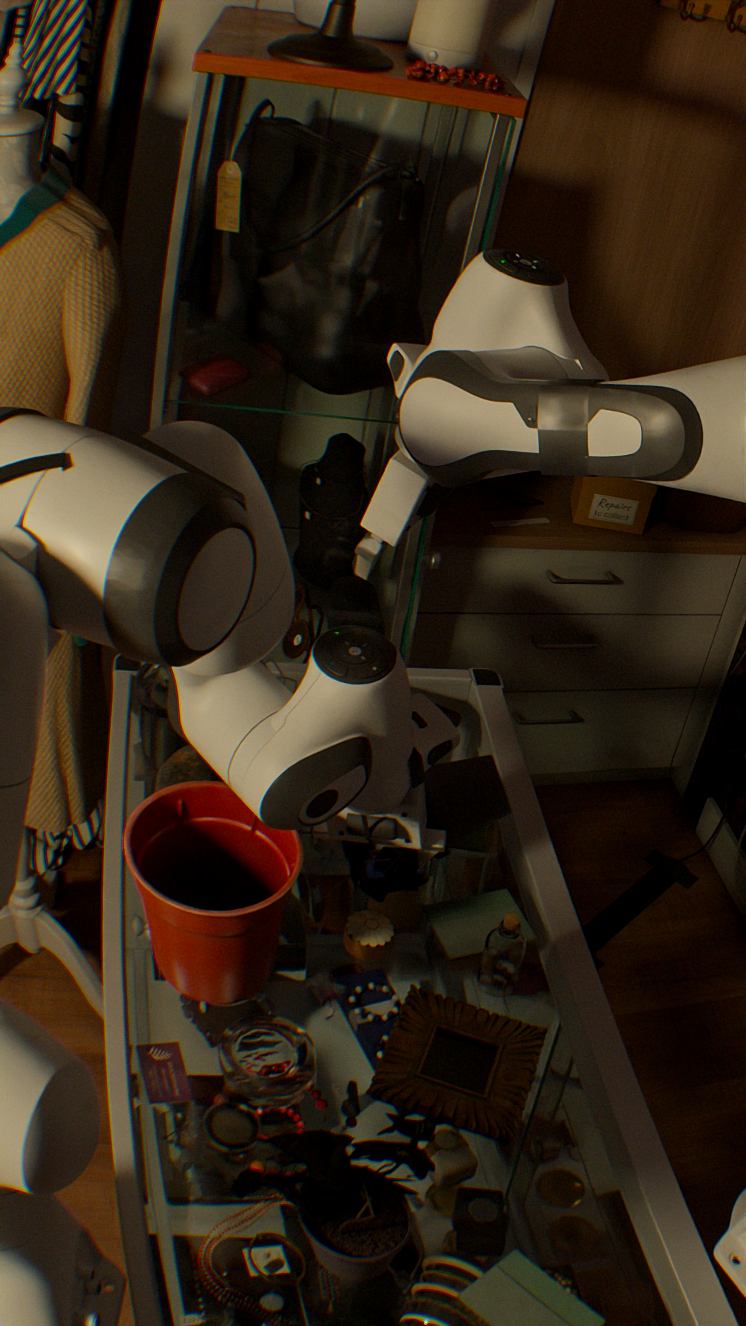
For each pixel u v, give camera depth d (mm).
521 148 1716
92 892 1991
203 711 909
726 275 1984
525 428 795
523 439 798
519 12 1591
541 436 780
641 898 2486
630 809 2737
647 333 1982
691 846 2687
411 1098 938
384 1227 771
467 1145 1180
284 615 754
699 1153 1953
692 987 2311
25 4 1204
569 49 1659
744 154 1873
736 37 1754
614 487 2315
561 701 2520
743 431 750
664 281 1942
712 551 2454
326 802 917
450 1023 1031
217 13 1403
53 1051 509
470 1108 952
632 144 1786
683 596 2503
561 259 1844
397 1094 938
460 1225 1074
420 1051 992
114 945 976
